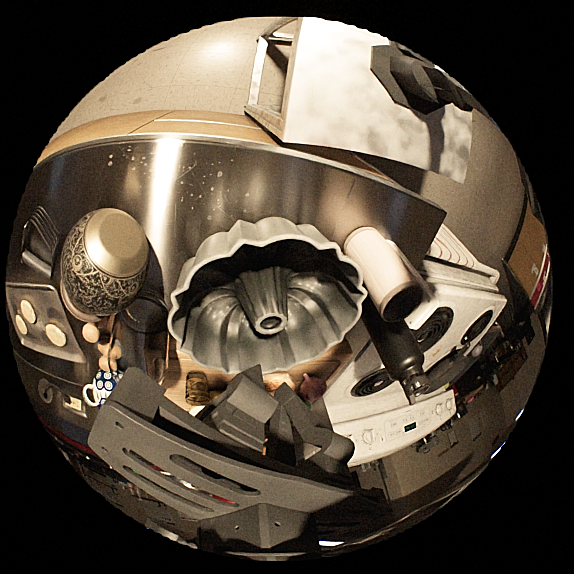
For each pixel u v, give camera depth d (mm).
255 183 324
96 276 220
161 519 3314
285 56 780
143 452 60
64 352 446
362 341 626
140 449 59
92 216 227
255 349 466
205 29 499
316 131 401
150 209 312
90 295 224
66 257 209
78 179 242
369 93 351
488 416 3464
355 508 76
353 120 392
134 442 59
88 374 523
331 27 212
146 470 62
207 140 276
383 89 342
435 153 451
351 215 384
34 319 346
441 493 2045
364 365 720
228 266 388
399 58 241
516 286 2803
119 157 249
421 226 422
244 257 380
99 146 225
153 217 321
